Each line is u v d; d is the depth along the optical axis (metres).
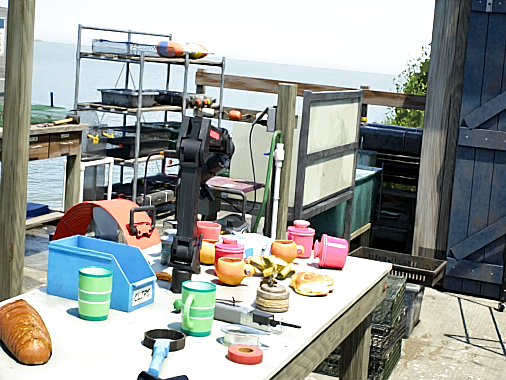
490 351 5.862
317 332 2.568
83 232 5.236
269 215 5.248
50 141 6.968
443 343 5.930
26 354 2.074
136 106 8.531
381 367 5.357
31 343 2.084
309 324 2.604
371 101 10.336
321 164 5.856
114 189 8.884
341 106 6.161
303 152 5.438
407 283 6.446
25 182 4.127
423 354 5.671
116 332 2.372
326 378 5.088
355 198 7.061
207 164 3.072
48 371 2.058
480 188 7.130
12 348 2.111
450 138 7.229
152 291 2.659
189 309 2.355
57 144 7.064
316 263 3.370
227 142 3.019
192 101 9.224
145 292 2.622
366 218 7.522
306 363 2.522
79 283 2.448
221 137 2.990
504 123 7.029
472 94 7.092
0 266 4.131
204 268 3.134
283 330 2.492
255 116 10.821
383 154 8.532
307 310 2.744
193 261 2.790
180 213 2.796
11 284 4.120
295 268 3.261
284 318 2.639
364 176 7.179
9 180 4.077
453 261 7.228
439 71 7.215
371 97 10.333
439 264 6.272
